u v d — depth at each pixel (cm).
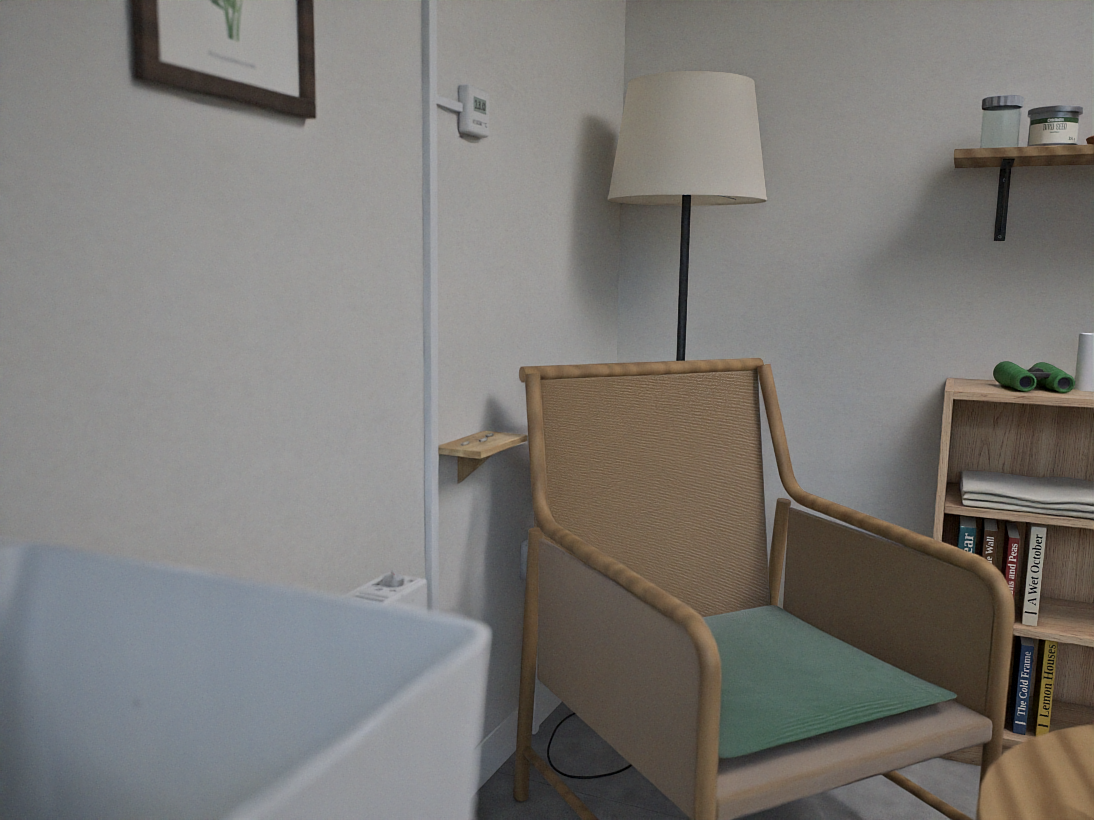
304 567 142.2
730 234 247.4
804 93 235.3
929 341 231.6
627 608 153.9
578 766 212.4
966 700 170.0
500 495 202.6
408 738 55.9
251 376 128.4
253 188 126.0
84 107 101.3
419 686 57.0
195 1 113.3
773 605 208.4
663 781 146.9
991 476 219.4
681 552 204.8
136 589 80.1
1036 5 213.0
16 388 96.4
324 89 138.1
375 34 148.6
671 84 210.2
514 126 195.6
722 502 209.8
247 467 129.0
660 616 145.0
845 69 230.8
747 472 213.0
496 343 195.5
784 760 149.3
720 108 209.6
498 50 186.6
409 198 161.1
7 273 94.6
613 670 159.3
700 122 208.9
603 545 196.2
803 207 239.1
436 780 60.1
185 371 117.3
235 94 118.9
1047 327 220.9
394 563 165.5
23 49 94.3
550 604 180.0
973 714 165.8
